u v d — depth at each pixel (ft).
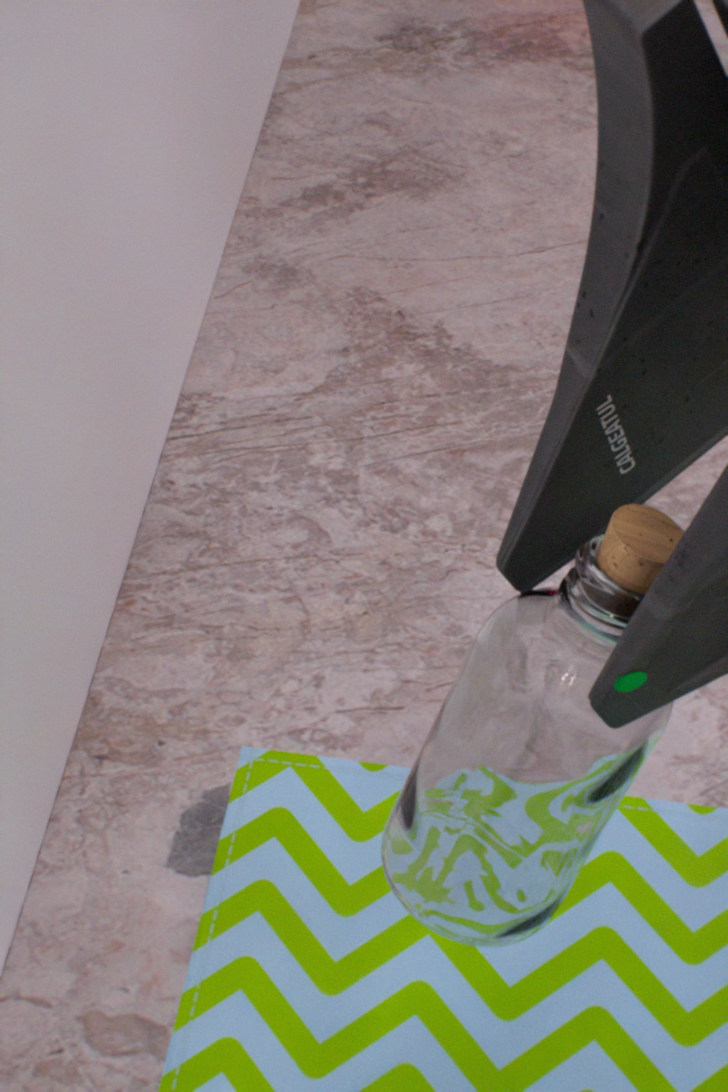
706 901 1.721
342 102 2.443
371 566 1.980
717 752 1.833
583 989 1.671
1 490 1.544
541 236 2.283
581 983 1.675
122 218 1.812
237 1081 1.625
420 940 1.703
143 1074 1.644
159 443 2.065
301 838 1.769
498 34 2.524
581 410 1.130
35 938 1.726
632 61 0.988
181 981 1.697
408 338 2.182
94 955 1.714
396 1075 1.626
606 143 1.063
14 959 1.713
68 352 1.686
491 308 2.209
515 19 2.543
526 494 1.173
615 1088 1.615
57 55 1.558
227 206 2.268
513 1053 1.636
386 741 1.848
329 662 1.906
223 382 2.145
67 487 1.732
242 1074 1.629
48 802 1.790
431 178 2.350
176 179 2.004
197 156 2.086
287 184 2.348
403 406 2.117
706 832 1.765
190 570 1.981
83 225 1.687
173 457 2.078
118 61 1.737
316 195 2.335
